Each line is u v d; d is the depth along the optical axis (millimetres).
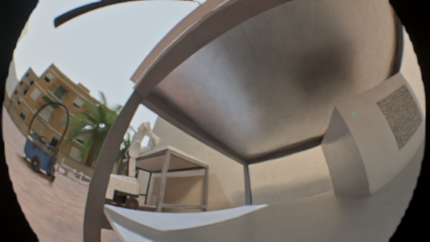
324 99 439
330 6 142
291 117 562
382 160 96
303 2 167
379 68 200
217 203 1286
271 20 231
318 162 891
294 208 352
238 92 448
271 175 1127
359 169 155
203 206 1235
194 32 235
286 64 334
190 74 387
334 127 289
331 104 459
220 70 373
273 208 488
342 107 232
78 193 682
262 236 140
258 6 178
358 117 187
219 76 393
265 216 317
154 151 1286
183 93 457
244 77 392
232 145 835
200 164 1483
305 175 914
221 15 202
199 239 141
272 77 382
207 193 1383
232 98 475
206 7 210
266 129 659
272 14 217
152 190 2120
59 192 356
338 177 293
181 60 296
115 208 212
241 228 208
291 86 405
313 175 864
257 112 540
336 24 177
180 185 1778
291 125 622
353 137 183
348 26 160
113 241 259
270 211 408
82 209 397
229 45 303
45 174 394
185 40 251
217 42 297
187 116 576
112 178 968
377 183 86
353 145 185
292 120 583
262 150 918
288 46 284
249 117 572
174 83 417
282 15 214
